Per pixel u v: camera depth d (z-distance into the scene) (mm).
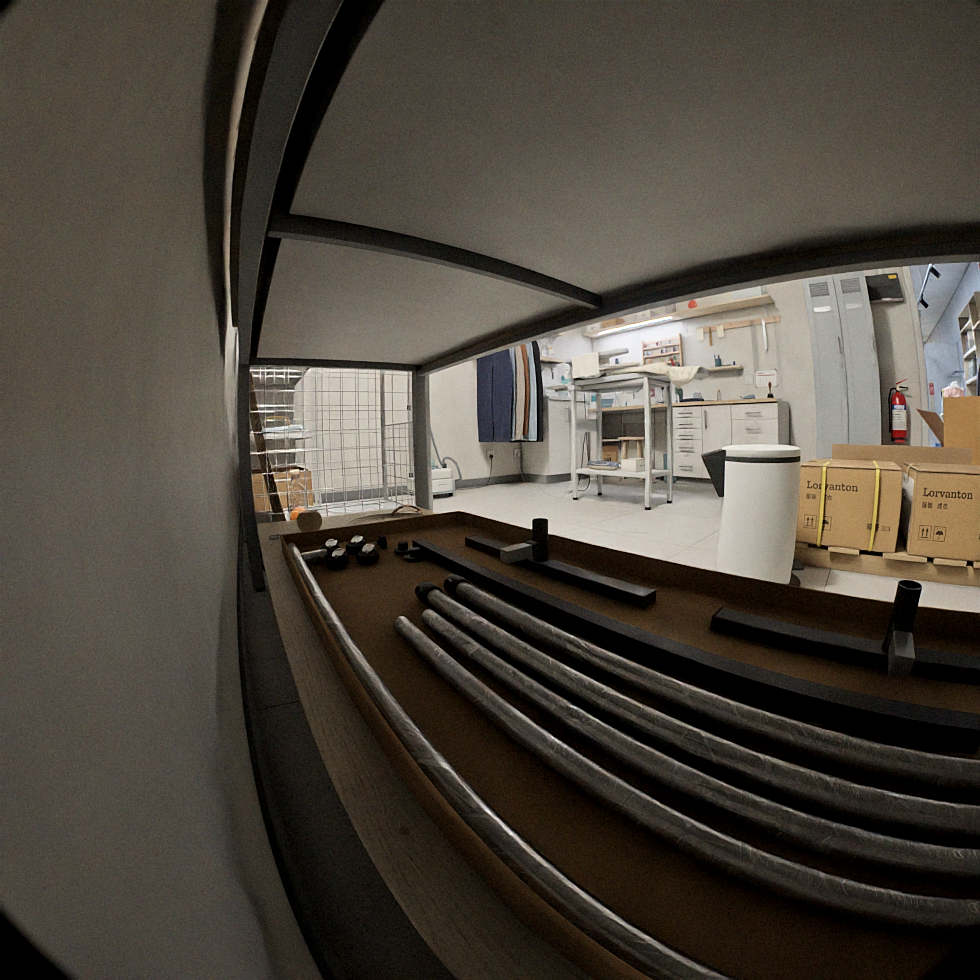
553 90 209
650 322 3875
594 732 245
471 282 628
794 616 395
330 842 287
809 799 129
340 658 320
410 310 760
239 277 451
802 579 966
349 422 2922
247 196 276
